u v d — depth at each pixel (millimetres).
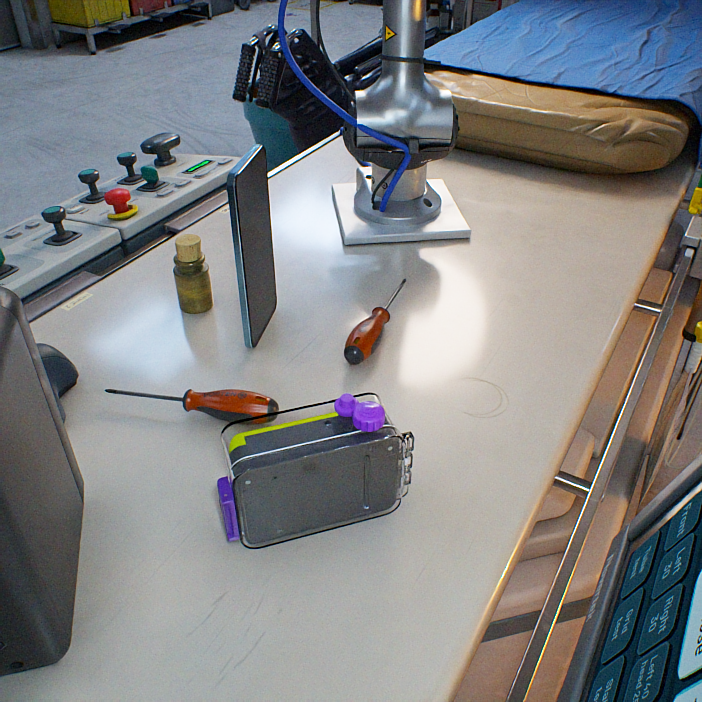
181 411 559
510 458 517
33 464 362
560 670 849
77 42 4687
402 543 456
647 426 929
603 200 873
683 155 992
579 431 794
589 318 664
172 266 742
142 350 624
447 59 1088
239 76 1614
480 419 551
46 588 355
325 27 5036
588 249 772
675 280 758
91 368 603
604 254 763
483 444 529
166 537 460
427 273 731
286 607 419
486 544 456
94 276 749
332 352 621
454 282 716
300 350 624
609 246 778
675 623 263
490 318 664
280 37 736
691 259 797
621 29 1255
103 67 4204
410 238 782
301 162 971
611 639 315
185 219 857
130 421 549
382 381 589
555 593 449
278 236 796
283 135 2660
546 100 949
